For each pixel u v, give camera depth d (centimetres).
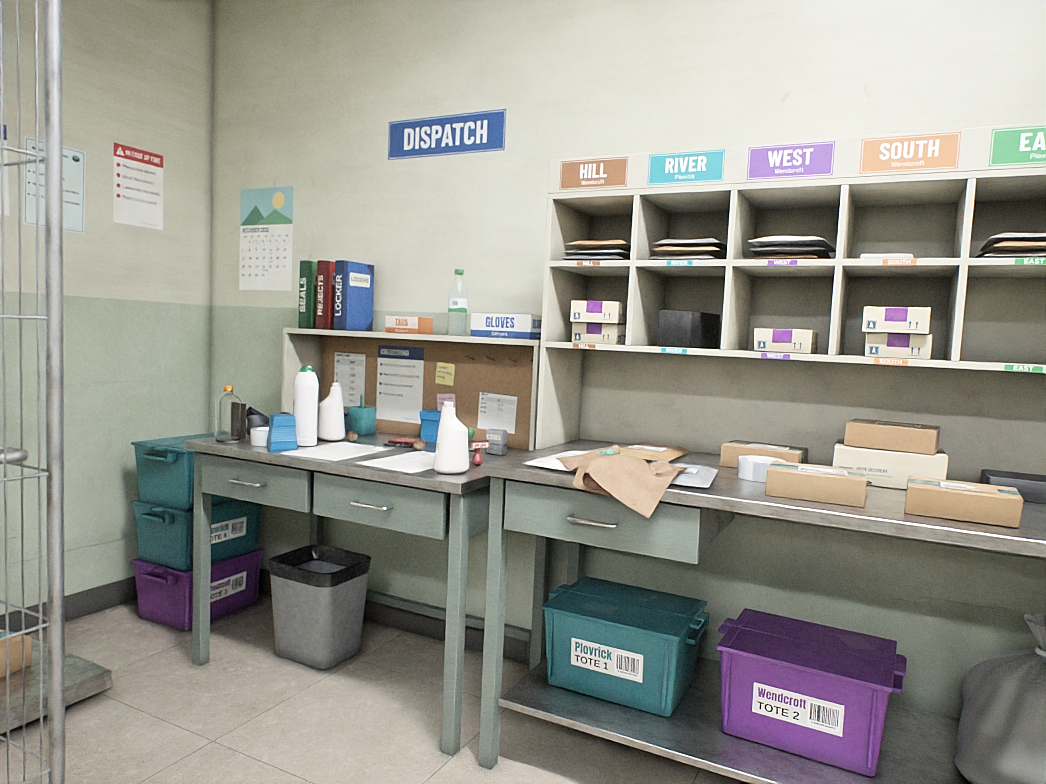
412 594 277.1
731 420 216.2
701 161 187.1
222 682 232.9
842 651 177.5
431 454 230.1
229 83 307.7
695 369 220.3
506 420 251.2
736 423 215.5
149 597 276.4
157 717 210.8
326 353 286.8
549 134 241.9
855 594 205.9
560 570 248.0
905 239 193.1
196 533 240.6
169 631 269.2
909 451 175.4
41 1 249.5
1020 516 140.1
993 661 164.0
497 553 188.2
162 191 295.1
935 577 196.6
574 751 203.1
